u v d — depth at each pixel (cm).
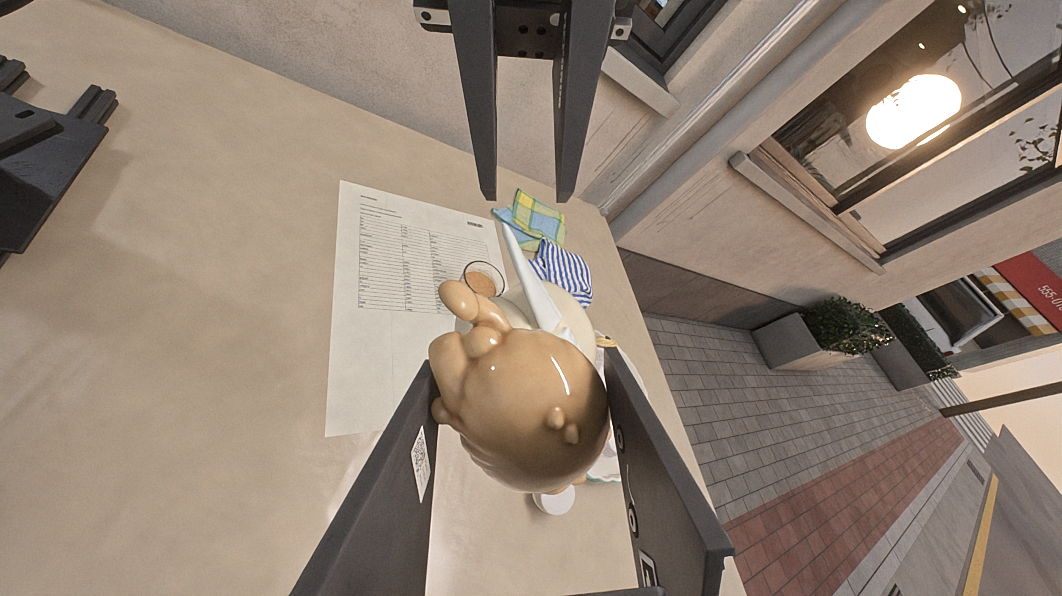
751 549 173.5
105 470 29.7
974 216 221.8
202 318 38.8
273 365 40.3
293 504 35.3
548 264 74.9
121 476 30.0
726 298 241.5
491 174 14.2
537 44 16.0
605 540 53.0
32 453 28.1
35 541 26.2
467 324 15.2
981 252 274.9
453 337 10.9
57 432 29.3
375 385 45.5
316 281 48.0
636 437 8.8
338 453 39.6
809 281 250.9
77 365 31.8
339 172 59.7
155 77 49.7
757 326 316.6
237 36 69.3
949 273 305.0
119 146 42.7
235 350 39.0
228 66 57.8
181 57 53.7
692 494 6.3
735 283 226.2
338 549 5.6
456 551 41.2
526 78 87.9
